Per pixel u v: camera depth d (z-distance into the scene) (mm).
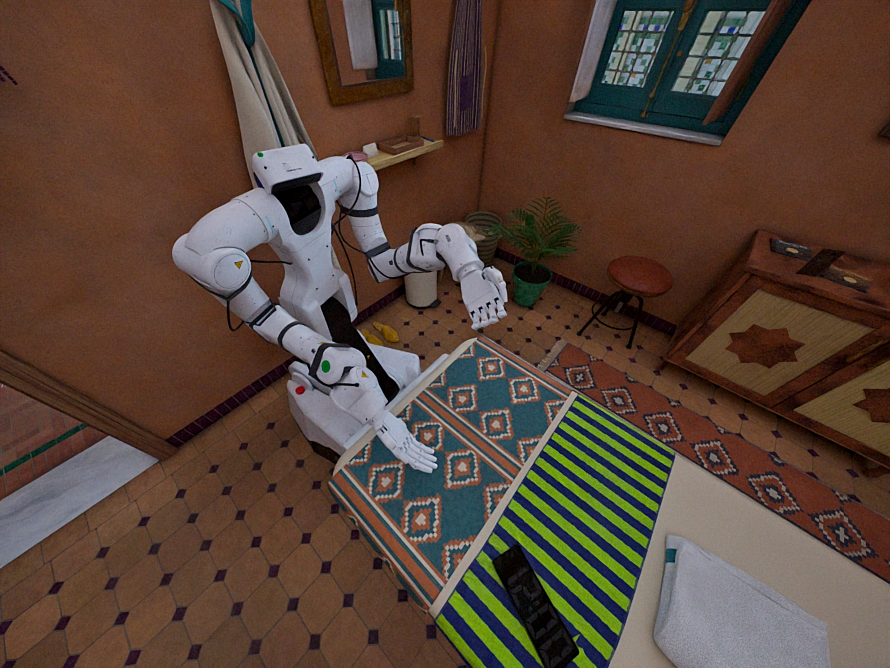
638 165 1646
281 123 1053
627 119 1650
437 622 592
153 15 815
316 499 1365
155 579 1173
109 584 1162
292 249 732
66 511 1331
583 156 1798
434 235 709
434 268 750
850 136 1158
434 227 704
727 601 571
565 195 1995
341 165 787
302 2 1033
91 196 892
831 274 1199
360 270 1872
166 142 954
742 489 1390
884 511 1335
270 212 634
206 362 1416
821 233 1344
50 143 793
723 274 1665
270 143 1037
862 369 1214
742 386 1558
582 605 597
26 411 1661
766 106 1250
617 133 1629
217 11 843
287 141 1091
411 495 731
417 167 1803
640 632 571
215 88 977
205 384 1468
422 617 1101
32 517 1315
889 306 1084
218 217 572
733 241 1559
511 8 1632
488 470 771
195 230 560
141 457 1491
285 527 1291
